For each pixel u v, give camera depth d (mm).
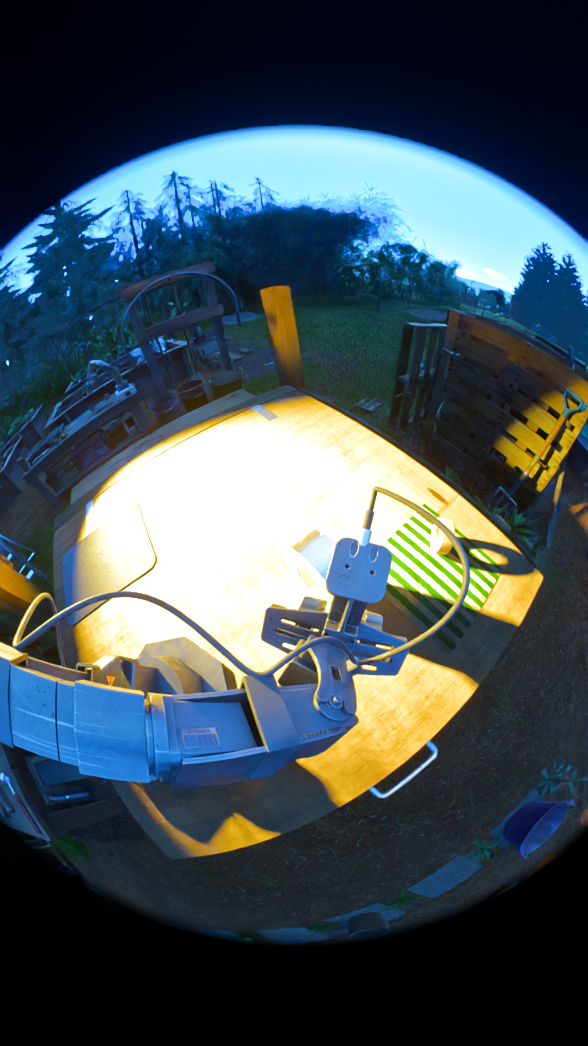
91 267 3286
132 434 2266
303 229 4348
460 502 517
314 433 678
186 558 490
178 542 513
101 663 213
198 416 866
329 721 119
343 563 194
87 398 2444
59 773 524
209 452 671
